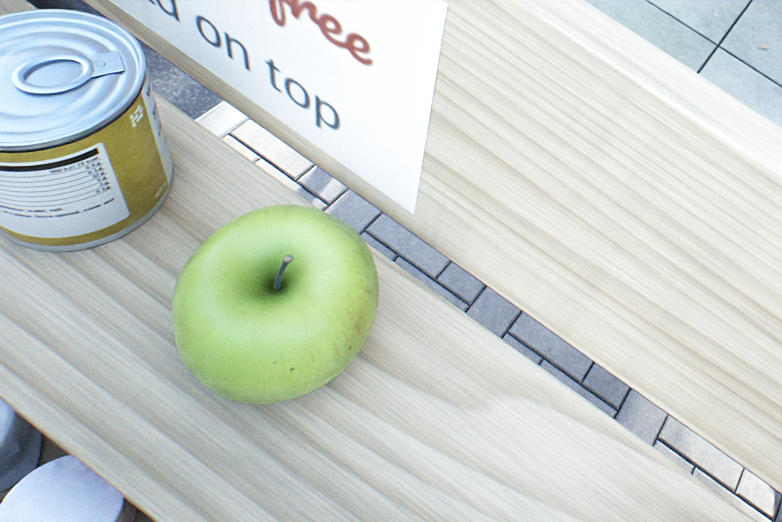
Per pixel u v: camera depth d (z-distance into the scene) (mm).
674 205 245
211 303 259
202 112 1671
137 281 314
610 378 1591
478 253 328
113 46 298
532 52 233
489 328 1572
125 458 274
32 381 280
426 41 255
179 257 326
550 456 324
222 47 327
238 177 358
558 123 248
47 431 273
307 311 269
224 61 334
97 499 529
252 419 296
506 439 323
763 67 2451
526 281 322
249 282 273
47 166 270
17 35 287
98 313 301
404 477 300
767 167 215
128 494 269
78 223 301
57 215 292
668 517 324
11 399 275
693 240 251
